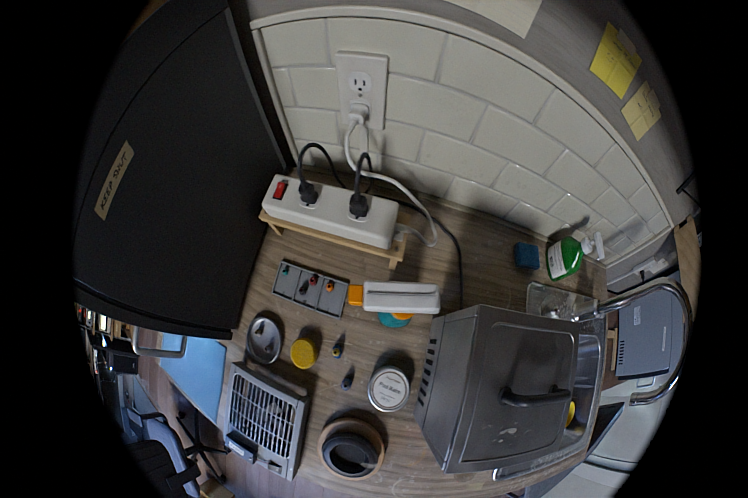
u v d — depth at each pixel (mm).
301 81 264
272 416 268
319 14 164
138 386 674
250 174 305
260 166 328
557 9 87
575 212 325
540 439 138
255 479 731
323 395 311
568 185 281
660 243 210
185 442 673
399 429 298
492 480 249
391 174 421
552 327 184
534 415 150
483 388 163
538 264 388
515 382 164
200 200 204
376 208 306
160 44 56
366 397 315
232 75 188
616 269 423
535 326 184
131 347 767
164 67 79
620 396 453
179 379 264
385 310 192
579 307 354
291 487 763
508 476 245
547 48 134
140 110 71
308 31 191
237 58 182
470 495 238
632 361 330
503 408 156
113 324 566
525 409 153
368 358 339
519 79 183
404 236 334
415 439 291
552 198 327
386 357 341
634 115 105
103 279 52
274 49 212
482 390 163
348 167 434
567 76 146
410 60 213
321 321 354
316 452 270
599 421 360
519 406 132
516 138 259
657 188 139
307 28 187
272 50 213
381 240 296
